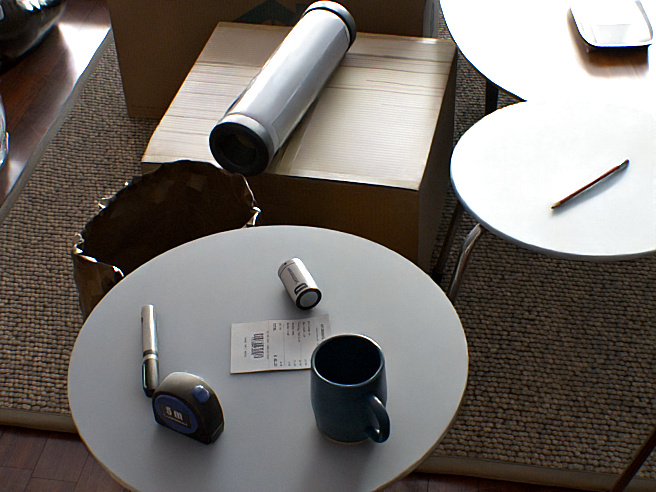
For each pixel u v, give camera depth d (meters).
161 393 1.154
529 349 2.029
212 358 1.270
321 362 1.167
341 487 1.126
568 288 2.148
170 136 2.029
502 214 1.610
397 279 1.360
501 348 2.033
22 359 2.058
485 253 2.236
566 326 2.070
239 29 2.317
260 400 1.219
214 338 1.295
